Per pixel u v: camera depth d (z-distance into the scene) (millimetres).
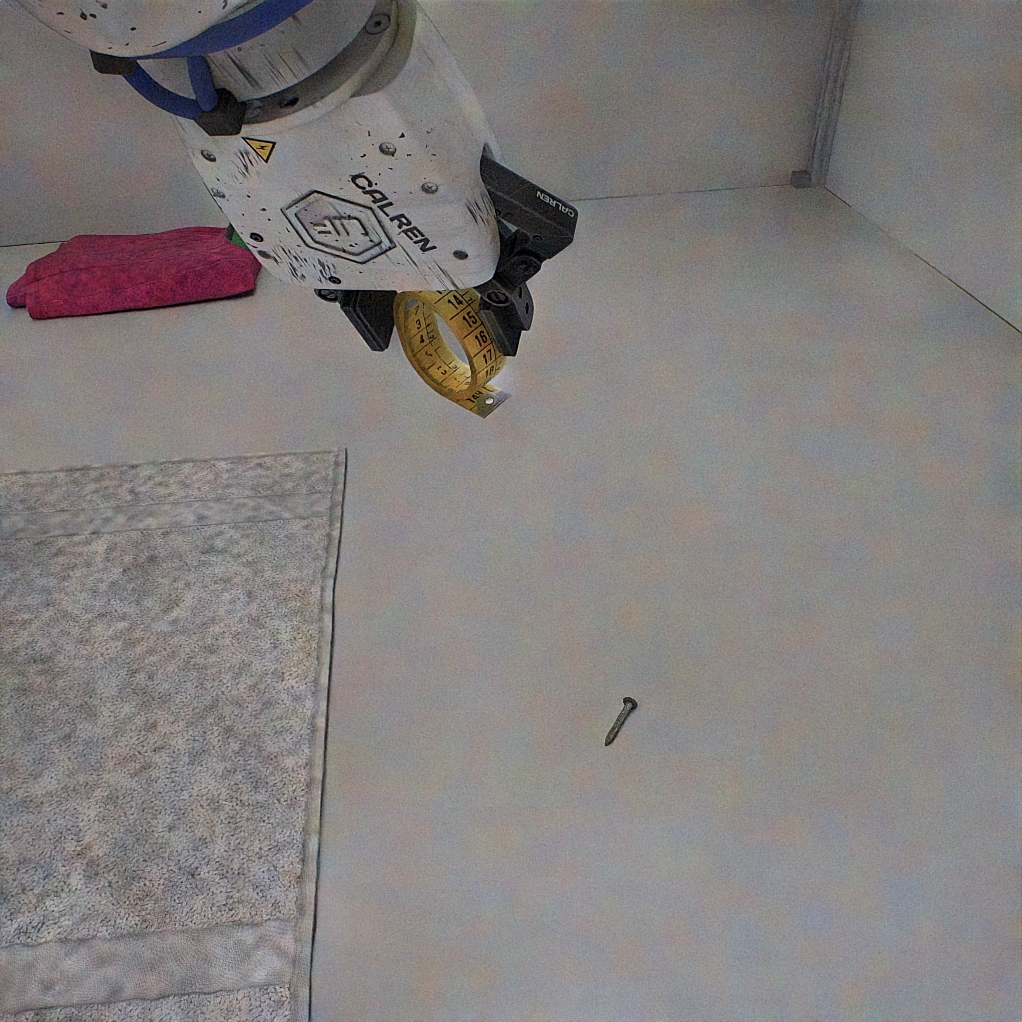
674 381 795
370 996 391
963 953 403
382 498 668
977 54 871
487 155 356
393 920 418
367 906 424
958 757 485
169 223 1073
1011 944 405
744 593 586
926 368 809
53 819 456
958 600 578
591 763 485
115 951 403
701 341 852
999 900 422
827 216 1098
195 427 746
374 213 327
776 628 561
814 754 488
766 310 901
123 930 411
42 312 894
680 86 1089
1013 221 852
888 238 1043
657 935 411
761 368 812
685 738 497
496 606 579
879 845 445
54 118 986
